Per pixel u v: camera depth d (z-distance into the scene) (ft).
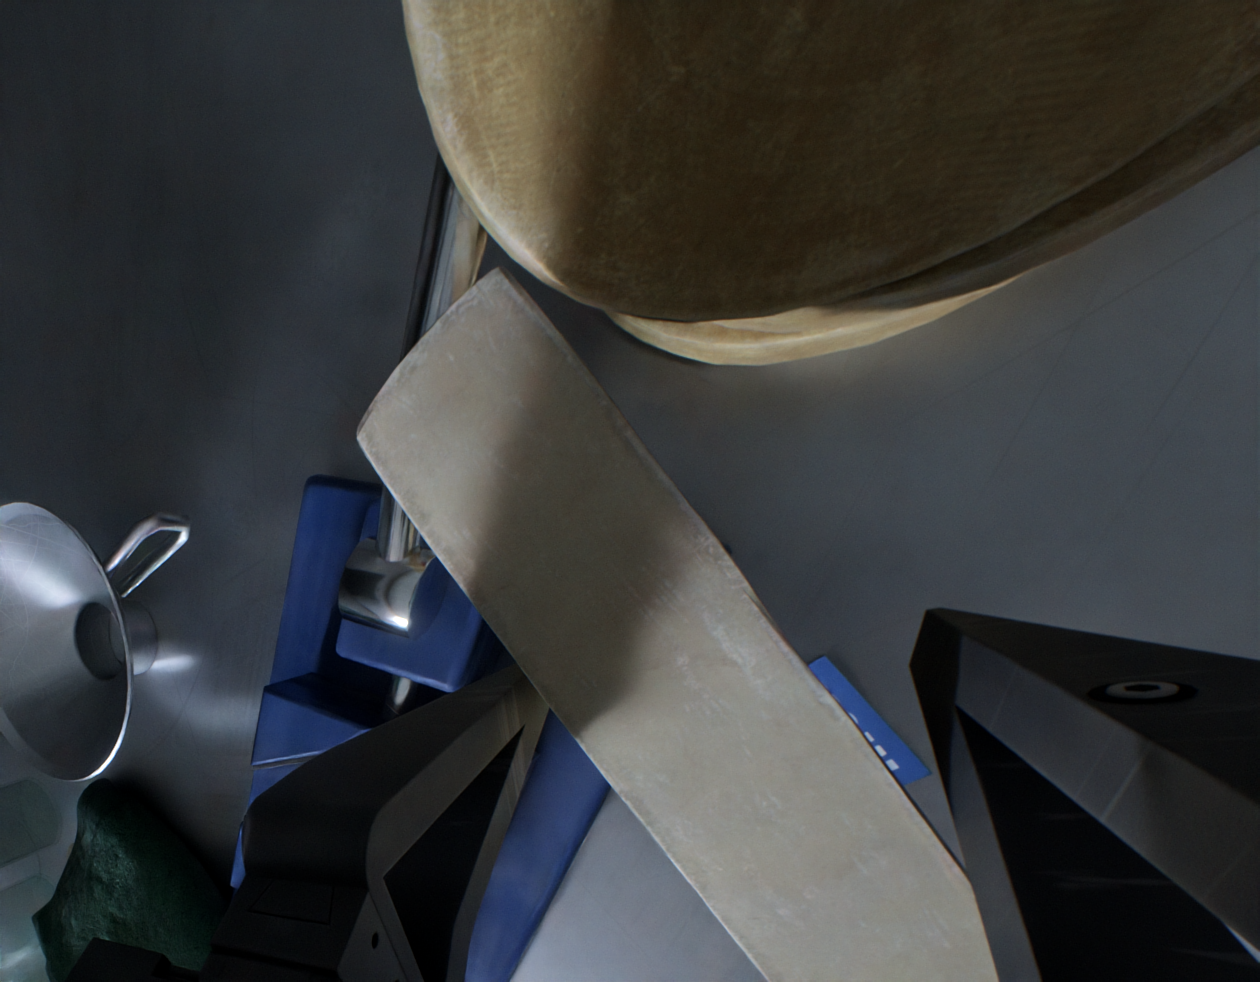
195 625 1.111
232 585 1.032
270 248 0.816
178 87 0.822
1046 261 0.392
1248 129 0.322
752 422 0.591
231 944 0.276
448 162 0.383
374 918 0.271
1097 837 0.236
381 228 0.730
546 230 0.380
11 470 1.286
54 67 0.925
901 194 0.333
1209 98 0.291
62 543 1.015
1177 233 0.431
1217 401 0.442
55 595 1.151
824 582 0.596
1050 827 0.244
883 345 0.527
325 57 0.709
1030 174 0.319
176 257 0.903
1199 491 0.458
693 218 0.360
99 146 0.922
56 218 1.011
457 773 0.318
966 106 0.308
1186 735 0.173
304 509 0.846
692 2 0.306
